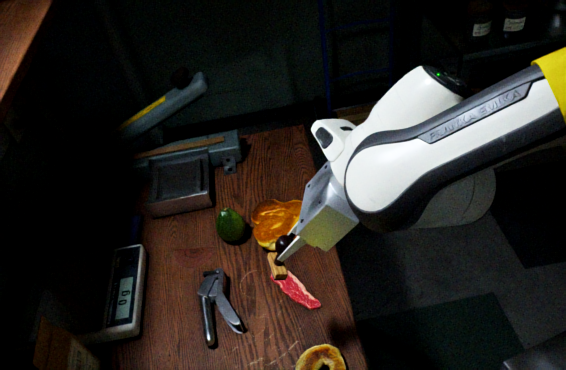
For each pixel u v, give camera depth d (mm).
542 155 2423
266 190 1241
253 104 2836
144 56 2532
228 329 974
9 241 1119
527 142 367
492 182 509
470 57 1958
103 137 1265
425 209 448
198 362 933
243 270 1073
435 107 509
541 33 1979
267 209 1136
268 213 1121
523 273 1972
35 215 1254
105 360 963
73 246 1196
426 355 1783
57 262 1088
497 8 2173
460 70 2028
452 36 2058
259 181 1269
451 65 2620
